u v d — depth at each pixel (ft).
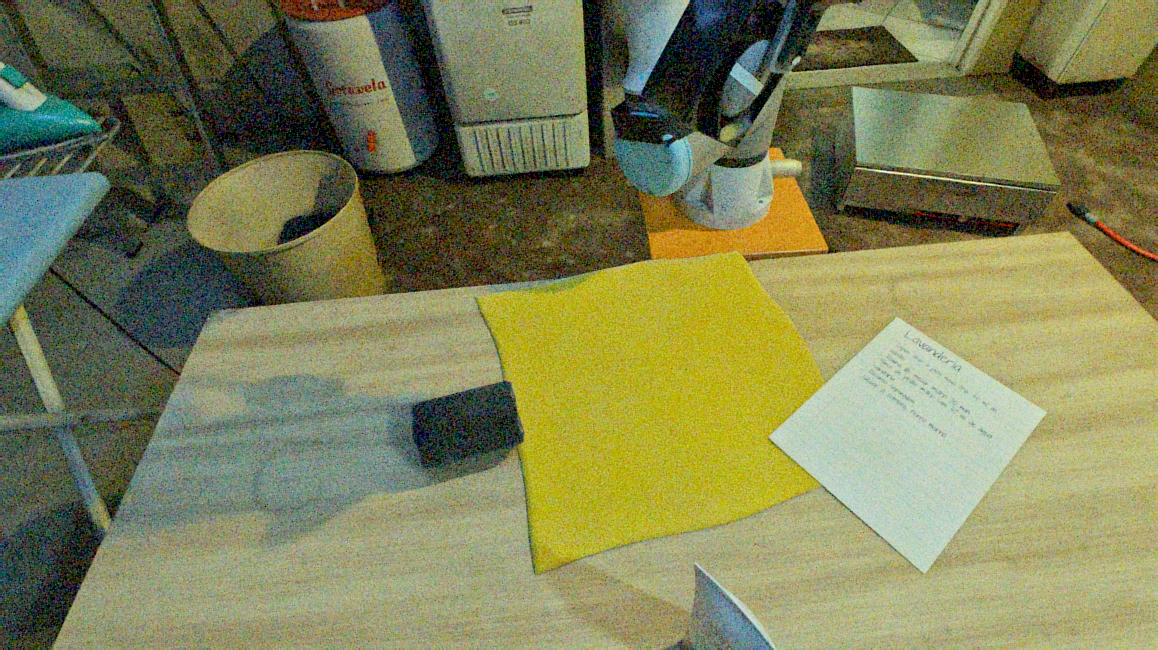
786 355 1.766
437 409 1.480
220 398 1.730
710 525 1.427
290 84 7.286
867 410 1.627
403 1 5.770
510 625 1.296
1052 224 6.036
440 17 5.171
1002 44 7.848
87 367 5.170
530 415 1.653
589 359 1.781
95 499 2.791
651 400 1.676
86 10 6.396
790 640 1.259
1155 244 5.789
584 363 1.772
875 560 1.364
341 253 4.707
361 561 1.400
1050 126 7.257
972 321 1.837
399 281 5.775
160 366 5.152
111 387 5.015
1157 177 6.505
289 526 1.463
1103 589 1.307
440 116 7.845
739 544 1.399
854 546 1.387
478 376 1.755
